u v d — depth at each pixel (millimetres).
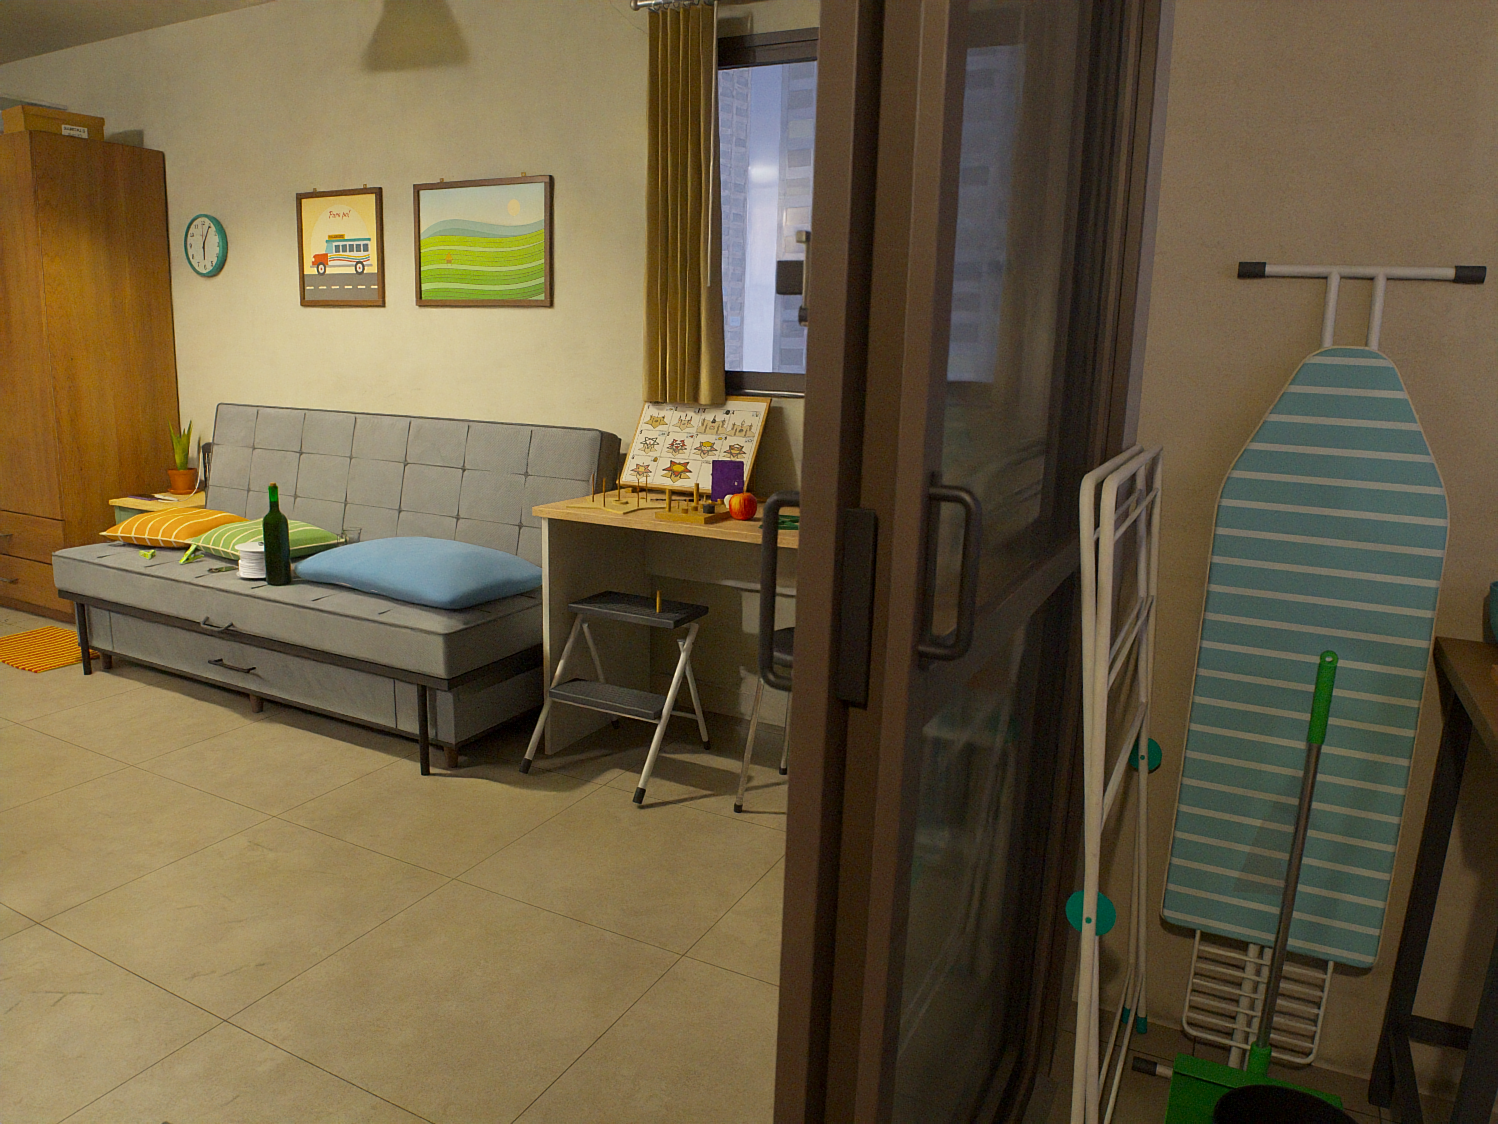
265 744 3028
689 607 2946
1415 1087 1460
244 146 3984
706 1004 1900
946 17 614
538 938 2094
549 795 2764
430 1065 1705
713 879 2355
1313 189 1533
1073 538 1300
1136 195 1423
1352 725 1524
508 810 2666
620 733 3221
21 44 4313
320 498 3744
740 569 3222
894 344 699
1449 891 1610
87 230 3957
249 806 2624
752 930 2151
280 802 2655
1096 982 1261
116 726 3113
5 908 2094
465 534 3436
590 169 3296
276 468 3850
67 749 2924
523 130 3385
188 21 4016
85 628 3532
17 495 4135
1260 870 1595
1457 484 1514
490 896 2247
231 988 1881
